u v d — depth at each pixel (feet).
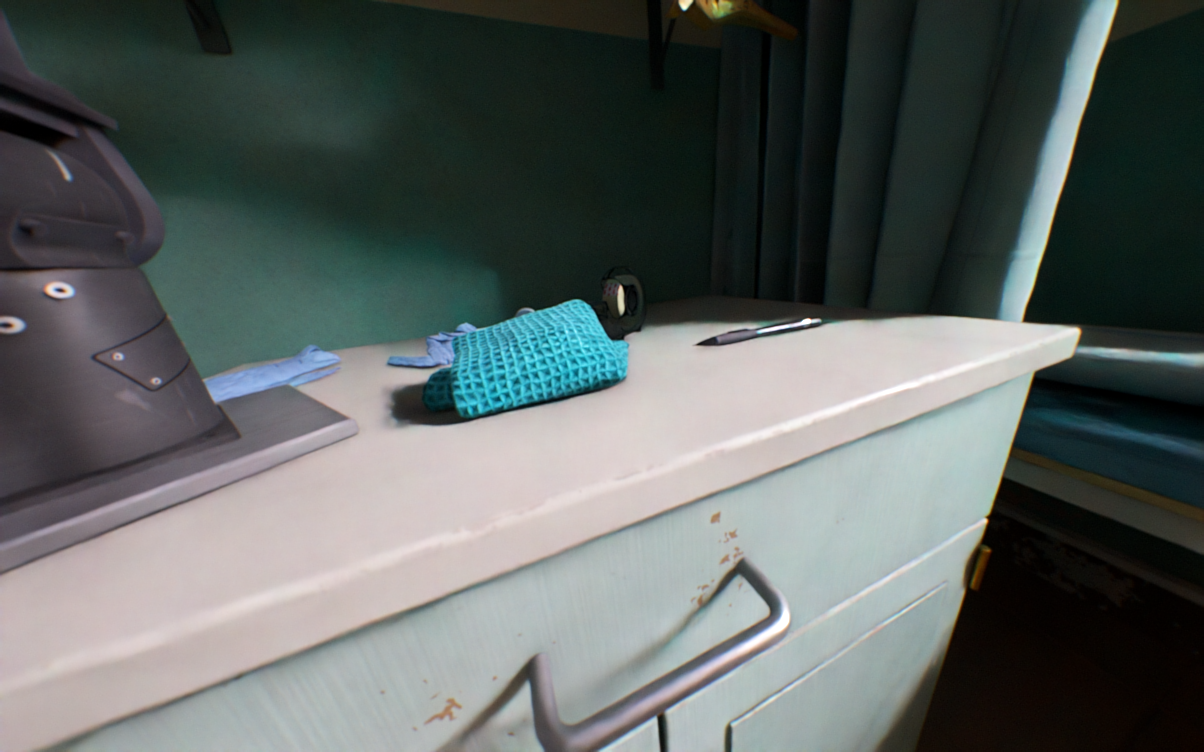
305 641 0.326
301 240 1.381
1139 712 2.078
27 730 0.265
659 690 0.444
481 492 0.420
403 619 0.407
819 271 1.696
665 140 1.819
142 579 0.338
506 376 0.625
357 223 1.432
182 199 1.231
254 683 0.362
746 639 0.492
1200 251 1.995
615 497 0.420
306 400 0.737
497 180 1.580
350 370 1.110
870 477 0.716
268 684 0.368
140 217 0.570
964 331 0.873
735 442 0.480
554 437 0.539
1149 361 1.246
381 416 0.695
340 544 0.358
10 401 0.428
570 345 0.667
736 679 0.728
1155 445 1.105
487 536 0.369
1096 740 1.984
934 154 1.092
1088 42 0.783
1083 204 2.343
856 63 1.198
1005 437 0.919
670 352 0.949
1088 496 1.267
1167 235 2.080
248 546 0.368
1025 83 0.849
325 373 1.050
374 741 0.436
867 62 1.192
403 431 0.615
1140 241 2.169
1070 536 2.481
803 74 1.540
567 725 0.424
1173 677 2.217
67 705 0.270
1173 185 2.032
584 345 0.676
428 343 1.281
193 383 0.580
